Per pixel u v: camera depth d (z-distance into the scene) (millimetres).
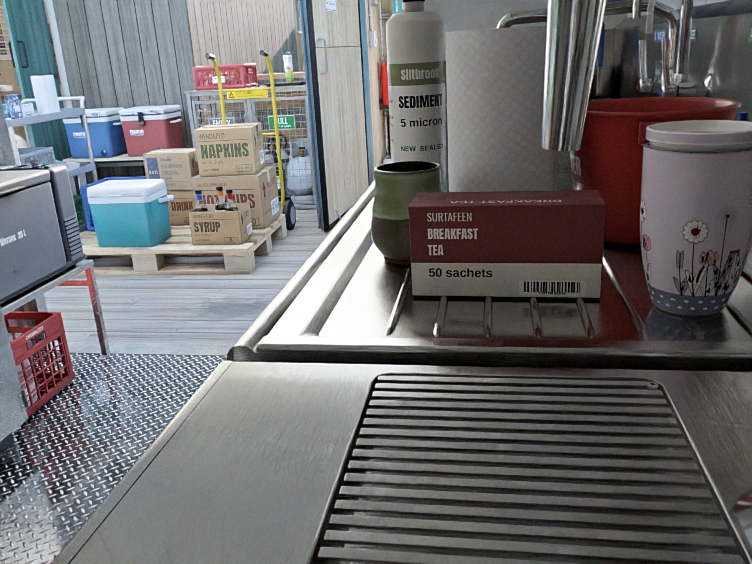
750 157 508
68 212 2570
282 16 7915
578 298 614
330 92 4514
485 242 616
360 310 623
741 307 581
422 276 638
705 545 275
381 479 329
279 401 456
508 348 502
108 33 5599
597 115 723
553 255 609
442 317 590
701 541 277
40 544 1733
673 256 543
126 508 355
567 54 239
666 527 287
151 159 4228
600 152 739
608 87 2130
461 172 767
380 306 630
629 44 1937
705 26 1244
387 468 337
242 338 547
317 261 741
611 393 396
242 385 481
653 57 1647
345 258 760
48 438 2226
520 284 623
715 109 693
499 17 2234
